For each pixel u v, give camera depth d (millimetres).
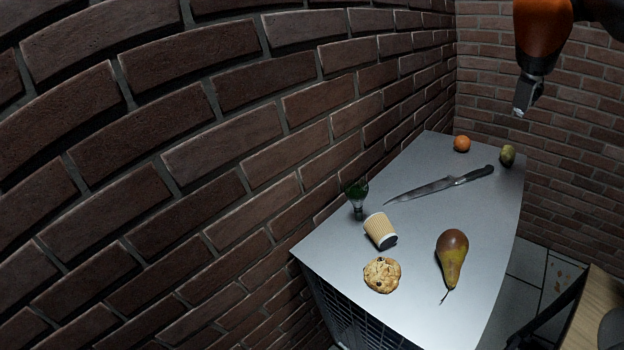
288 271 551
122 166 243
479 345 764
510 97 912
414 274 400
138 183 264
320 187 534
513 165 587
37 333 151
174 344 357
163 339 336
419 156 741
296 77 399
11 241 133
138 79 227
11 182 131
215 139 330
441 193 570
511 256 1095
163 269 317
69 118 176
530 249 1075
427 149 768
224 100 322
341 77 478
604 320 219
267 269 491
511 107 933
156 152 274
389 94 634
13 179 133
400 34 592
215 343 440
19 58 108
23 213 147
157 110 258
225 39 289
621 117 463
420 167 688
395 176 676
